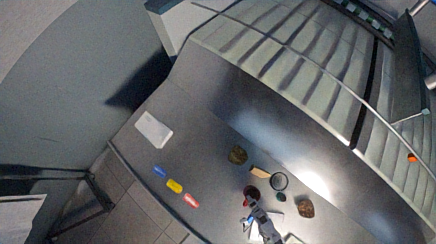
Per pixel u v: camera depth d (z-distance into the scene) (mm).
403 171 579
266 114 786
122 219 1200
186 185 762
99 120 1190
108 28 789
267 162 799
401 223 542
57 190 1025
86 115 1031
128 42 1002
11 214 384
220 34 874
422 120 687
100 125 1231
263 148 816
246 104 816
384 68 825
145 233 1168
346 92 742
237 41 851
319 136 703
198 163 800
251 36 868
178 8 698
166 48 975
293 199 731
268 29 895
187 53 899
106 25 763
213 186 761
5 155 477
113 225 1172
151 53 1281
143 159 804
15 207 408
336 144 675
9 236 361
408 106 380
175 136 848
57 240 1031
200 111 897
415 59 408
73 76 764
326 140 692
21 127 548
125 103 1380
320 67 569
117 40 909
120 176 1342
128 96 1363
